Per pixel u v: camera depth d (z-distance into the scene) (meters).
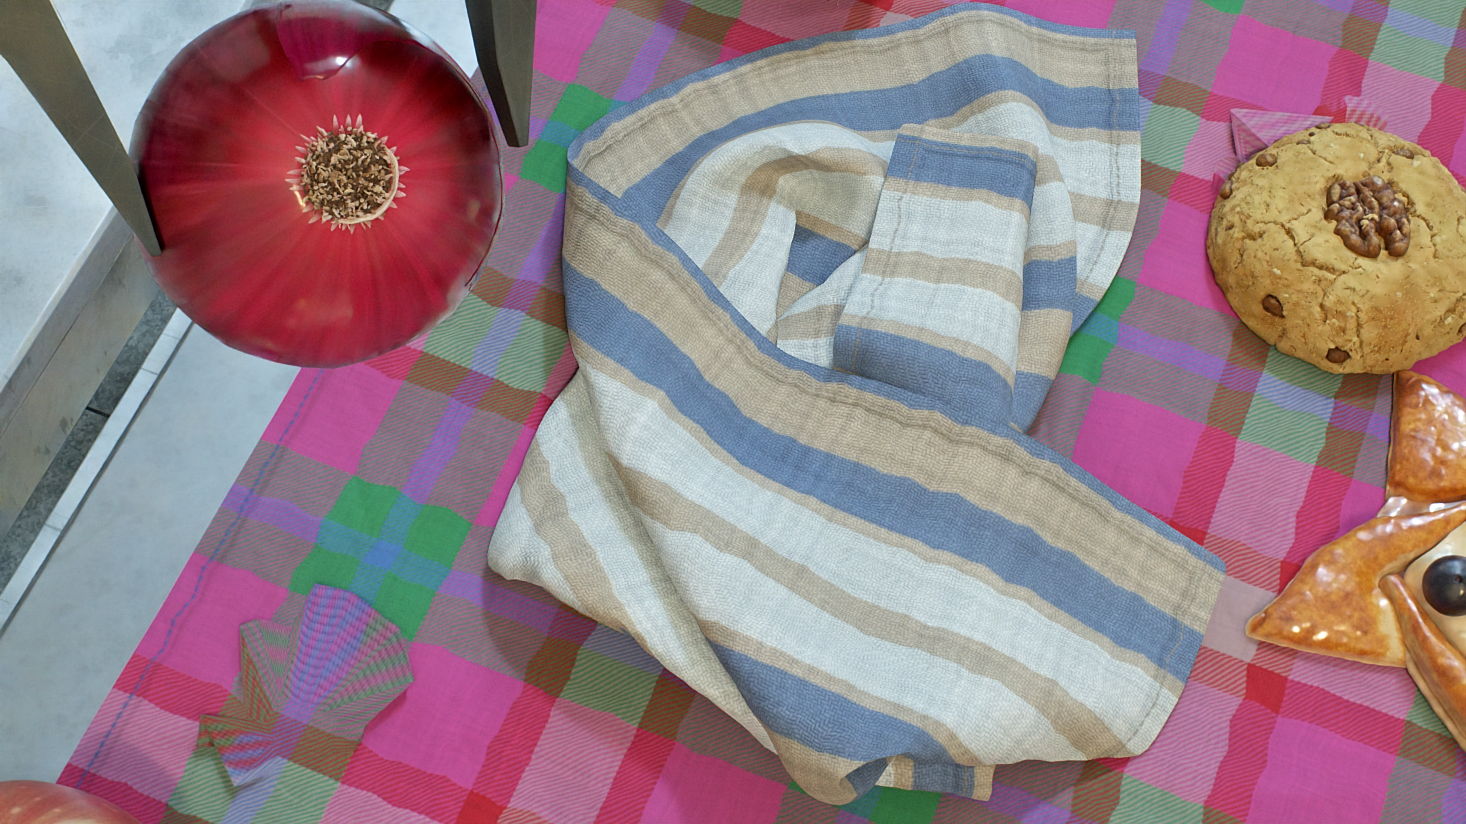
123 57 0.646
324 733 0.585
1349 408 0.642
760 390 0.621
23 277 0.609
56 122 0.351
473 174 0.375
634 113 0.679
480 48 0.385
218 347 0.641
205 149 0.361
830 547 0.590
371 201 0.362
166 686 0.591
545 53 0.693
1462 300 0.643
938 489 0.600
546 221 0.664
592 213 0.630
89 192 0.623
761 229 0.649
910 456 0.604
